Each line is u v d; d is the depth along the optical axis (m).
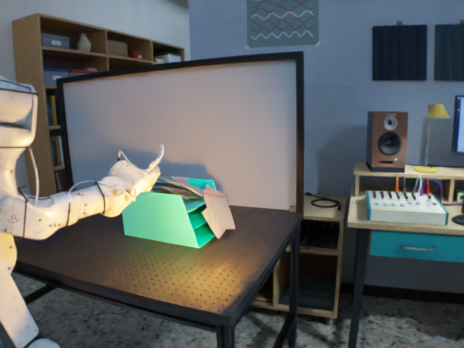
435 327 1.758
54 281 1.089
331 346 1.699
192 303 0.866
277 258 1.235
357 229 2.095
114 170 1.010
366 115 1.930
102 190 0.940
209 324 0.861
